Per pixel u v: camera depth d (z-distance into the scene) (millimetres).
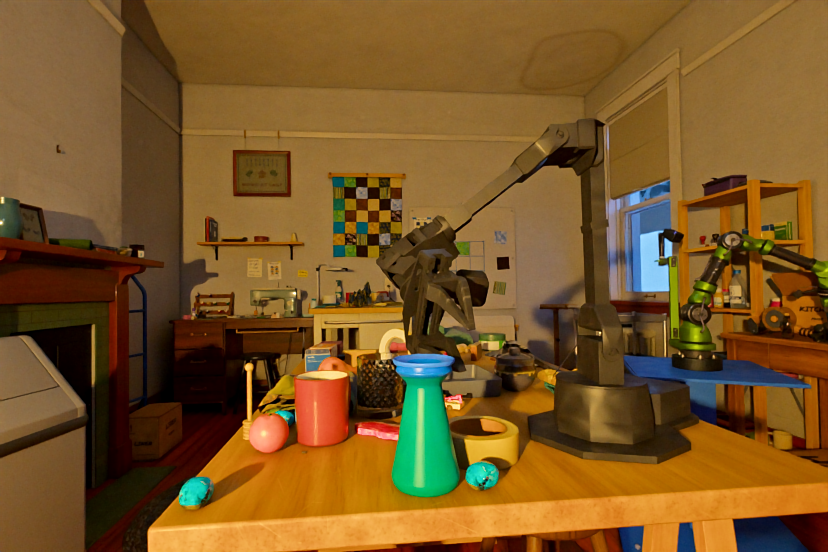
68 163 1952
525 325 4162
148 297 3286
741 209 2518
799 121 2177
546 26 3134
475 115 4156
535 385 946
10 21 1639
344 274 3998
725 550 559
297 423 597
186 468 2337
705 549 559
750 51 2446
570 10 2959
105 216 2228
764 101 2365
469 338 1894
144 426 2459
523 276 4171
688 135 2919
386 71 3737
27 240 1582
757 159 2412
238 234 3910
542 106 4226
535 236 4191
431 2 2855
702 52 2790
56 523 1082
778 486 452
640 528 1661
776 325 1810
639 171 3460
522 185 4188
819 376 1587
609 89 3840
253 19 3003
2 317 1576
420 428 448
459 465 508
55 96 1875
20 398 1041
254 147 3940
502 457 504
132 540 1648
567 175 4237
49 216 1830
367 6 2885
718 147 2674
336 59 3533
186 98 3889
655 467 503
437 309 552
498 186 616
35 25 1765
